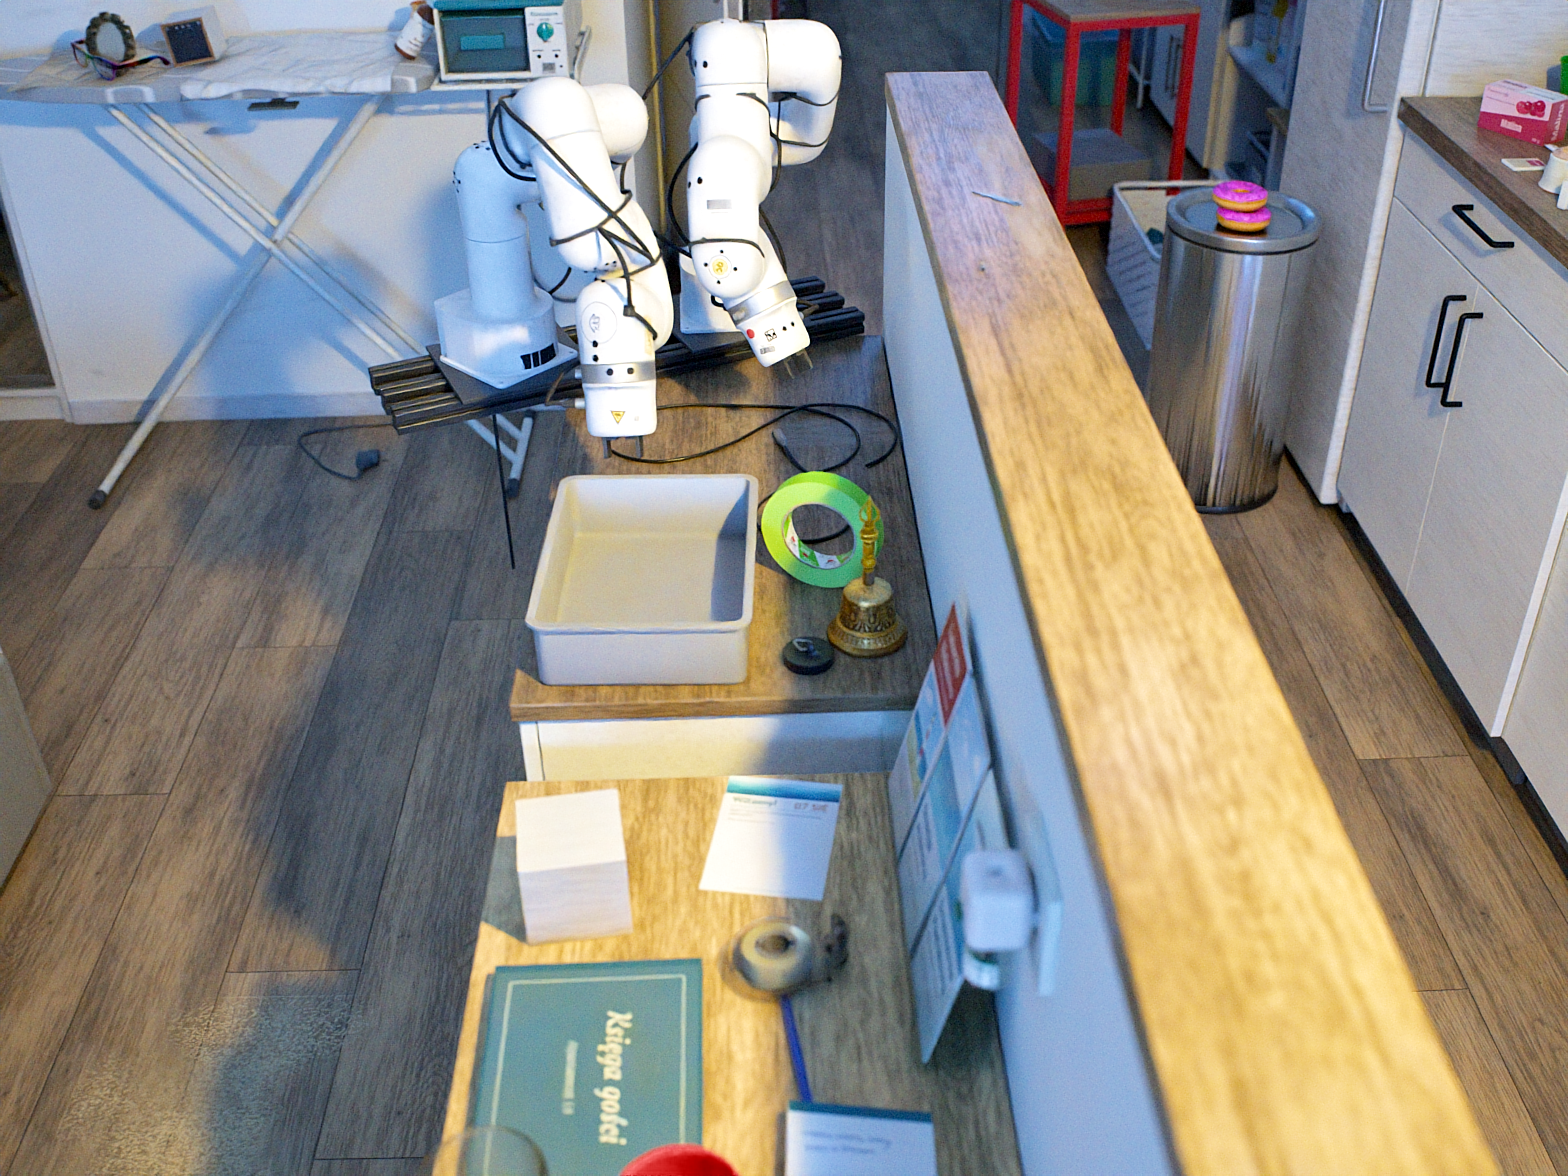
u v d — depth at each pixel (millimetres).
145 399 3655
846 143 5302
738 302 1758
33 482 3456
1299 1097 685
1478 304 2510
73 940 2312
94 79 2928
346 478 3439
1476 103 2706
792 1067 1182
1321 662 2855
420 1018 2189
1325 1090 688
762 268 1731
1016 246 1504
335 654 2908
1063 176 4287
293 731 2721
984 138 1774
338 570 3145
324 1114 2053
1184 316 3100
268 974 2257
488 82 2956
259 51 3061
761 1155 1117
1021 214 1575
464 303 1992
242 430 3645
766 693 1499
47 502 3383
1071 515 1094
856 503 1578
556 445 3565
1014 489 1124
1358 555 3151
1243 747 884
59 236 3439
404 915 2355
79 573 3146
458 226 3462
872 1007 1230
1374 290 2964
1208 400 3153
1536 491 2337
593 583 1653
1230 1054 705
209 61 3013
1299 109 3263
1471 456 2555
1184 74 4215
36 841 2491
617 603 1622
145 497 3395
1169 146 5256
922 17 6692
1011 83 4525
